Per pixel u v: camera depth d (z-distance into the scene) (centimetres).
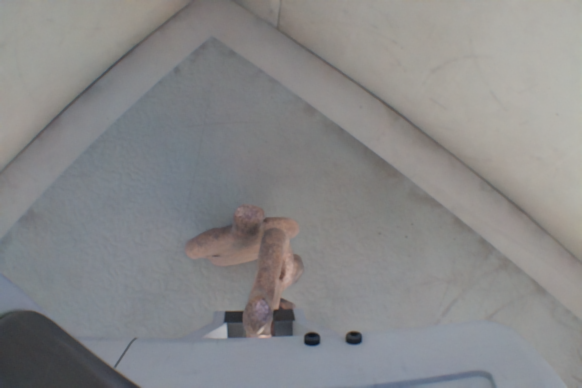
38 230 33.0
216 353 14.6
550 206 34.6
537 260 36.2
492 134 33.5
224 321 19.3
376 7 31.6
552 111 27.5
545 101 27.3
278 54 40.9
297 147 37.6
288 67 40.5
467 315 33.9
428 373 13.0
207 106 38.1
